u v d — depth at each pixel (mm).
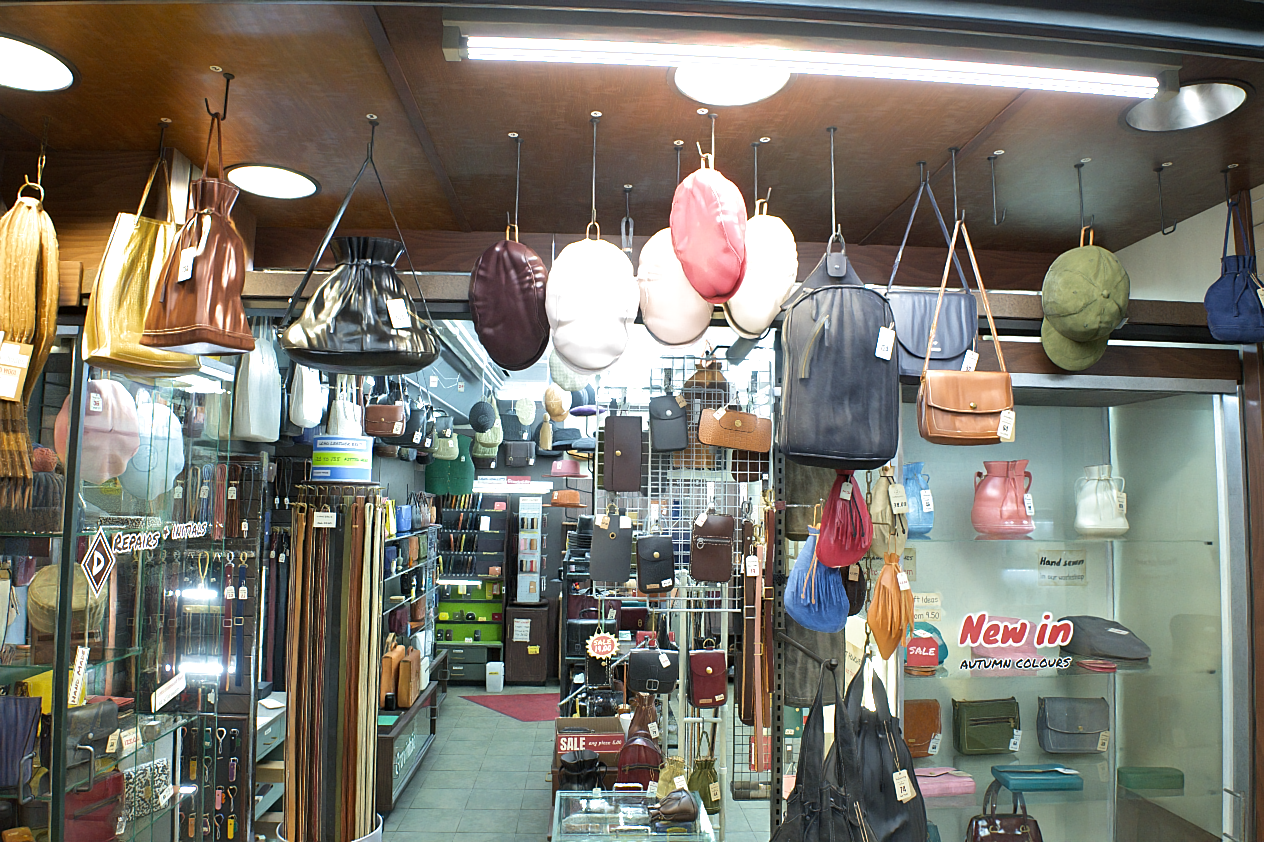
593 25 1239
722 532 1886
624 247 1997
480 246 2374
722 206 1517
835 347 1526
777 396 1969
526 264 1654
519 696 7283
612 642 1901
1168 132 1605
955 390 1642
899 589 1664
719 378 2135
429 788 4950
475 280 1693
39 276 1571
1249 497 1888
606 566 1924
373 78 1483
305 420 3039
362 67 1443
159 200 1767
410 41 1357
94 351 1510
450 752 5664
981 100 1520
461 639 7816
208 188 1382
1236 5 1142
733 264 1541
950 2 1091
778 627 1916
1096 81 1291
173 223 1641
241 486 3087
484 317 1705
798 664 1979
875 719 1689
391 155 1835
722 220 1516
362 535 3227
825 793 1515
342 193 2075
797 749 5862
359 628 3213
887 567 1678
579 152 1811
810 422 1532
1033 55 1279
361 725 3144
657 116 1629
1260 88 1412
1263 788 1779
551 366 4049
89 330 1543
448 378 6040
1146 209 2058
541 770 5339
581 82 1495
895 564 1682
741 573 1894
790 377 1551
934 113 1581
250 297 1753
